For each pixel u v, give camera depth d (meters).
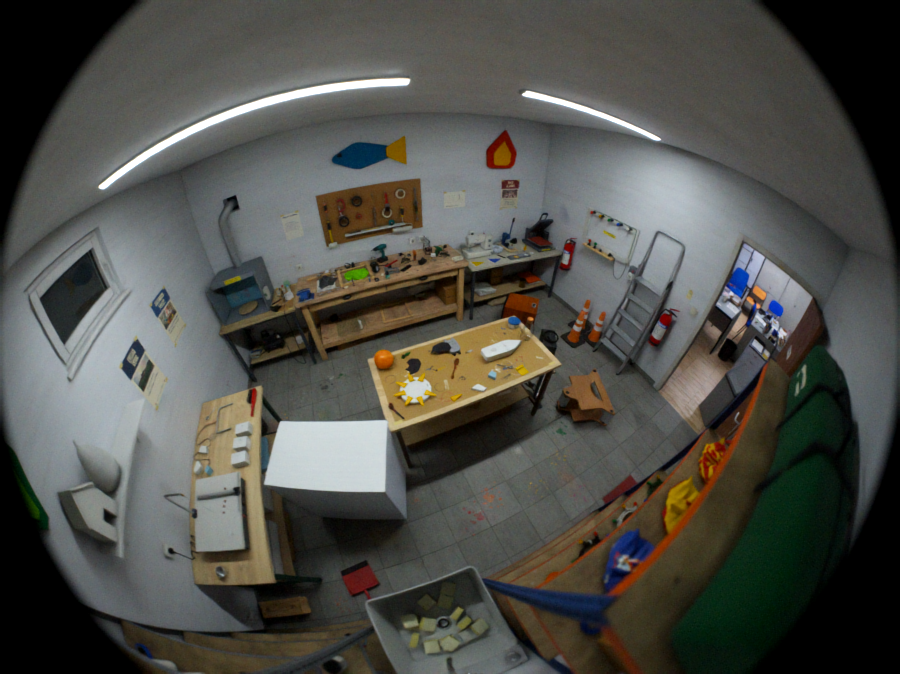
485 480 2.088
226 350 2.389
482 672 0.539
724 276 1.621
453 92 1.201
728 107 0.290
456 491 2.020
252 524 1.067
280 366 3.058
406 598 1.022
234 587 0.949
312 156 2.189
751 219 1.190
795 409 0.270
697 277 1.916
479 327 2.392
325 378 2.935
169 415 1.194
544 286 4.309
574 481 2.015
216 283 2.148
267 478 1.216
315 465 1.319
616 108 0.955
